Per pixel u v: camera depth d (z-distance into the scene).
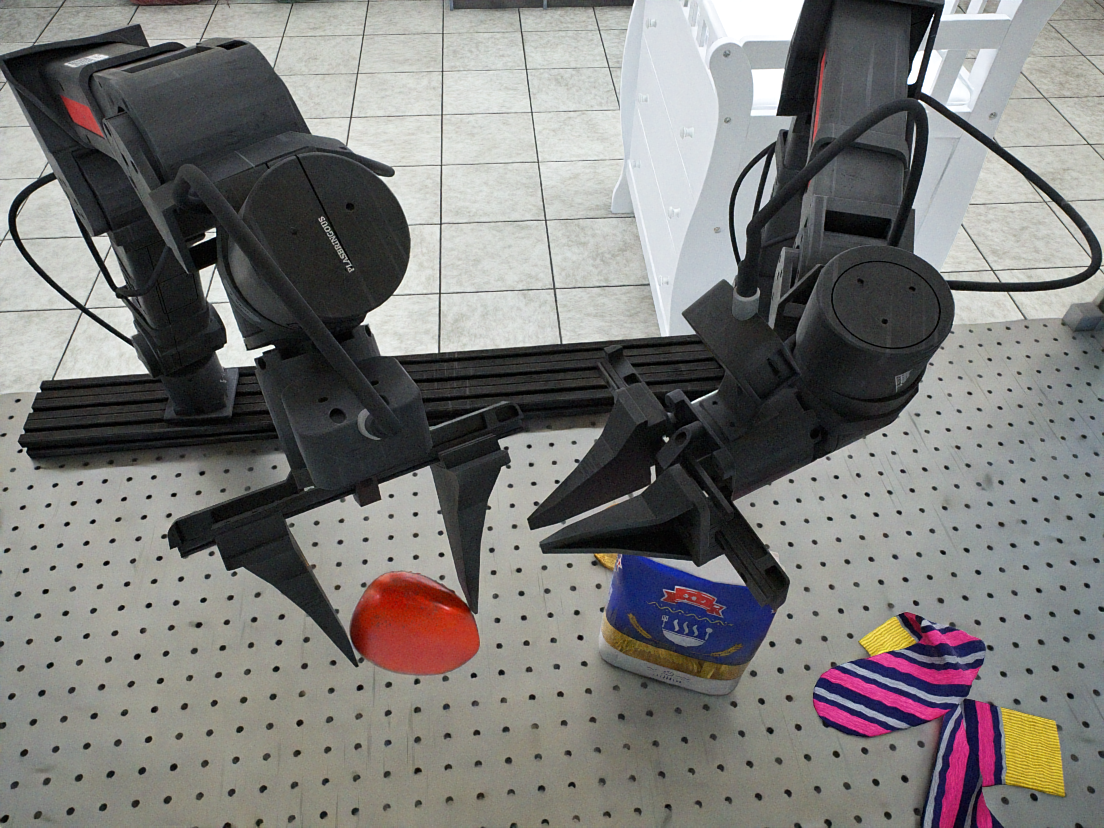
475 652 0.407
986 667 0.735
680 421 0.438
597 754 0.680
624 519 0.399
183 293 0.691
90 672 0.720
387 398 0.297
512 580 0.786
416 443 0.301
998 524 0.836
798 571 0.797
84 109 0.437
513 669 0.728
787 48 1.272
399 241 0.311
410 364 0.939
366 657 0.395
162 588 0.775
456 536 0.403
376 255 0.307
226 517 0.368
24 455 0.876
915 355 0.358
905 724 0.698
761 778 0.670
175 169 0.330
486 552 0.806
